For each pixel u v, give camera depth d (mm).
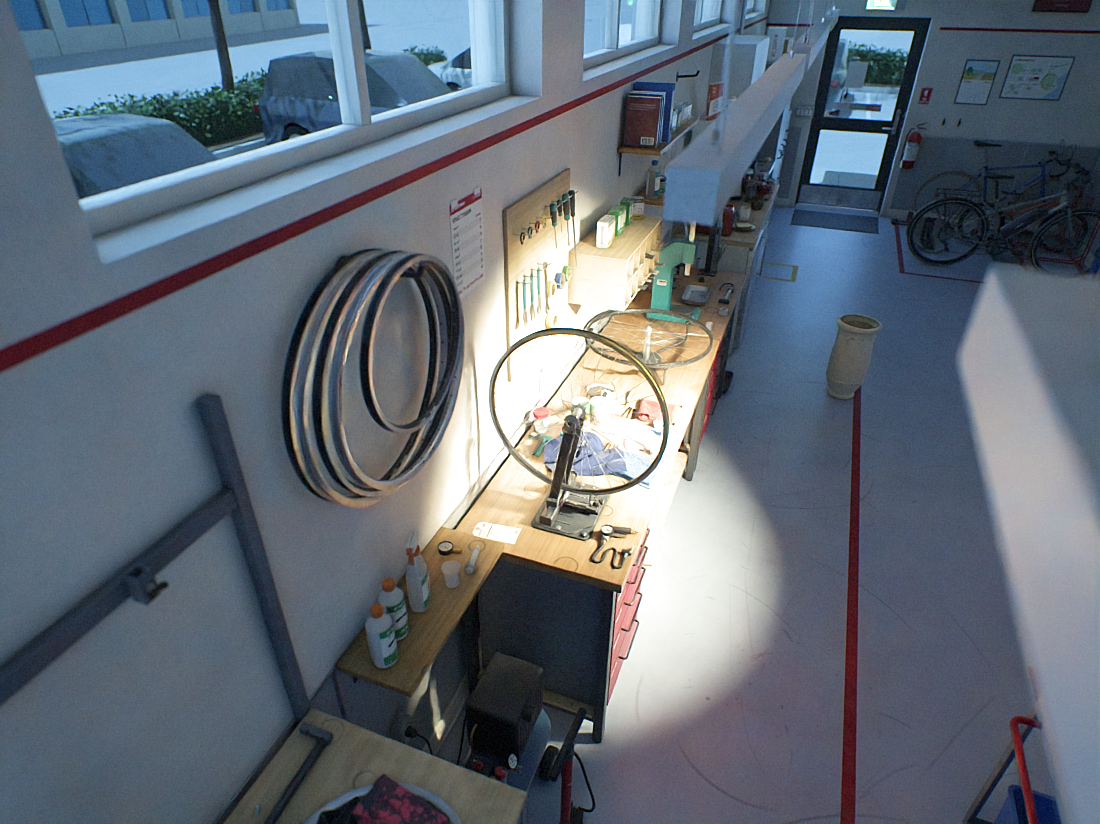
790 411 4847
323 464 1668
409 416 2017
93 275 1031
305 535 1658
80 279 1013
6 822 1077
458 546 2290
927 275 7028
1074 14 7131
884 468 4290
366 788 1569
